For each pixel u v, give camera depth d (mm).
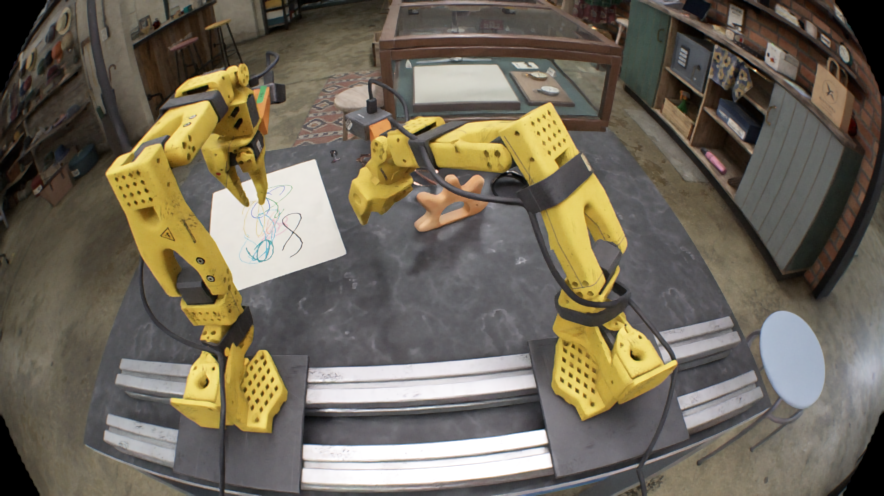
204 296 290
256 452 303
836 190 957
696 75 1879
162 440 303
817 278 1306
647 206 611
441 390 361
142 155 201
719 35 1516
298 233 577
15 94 1475
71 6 1340
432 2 974
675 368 285
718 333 391
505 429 369
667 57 2139
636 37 2419
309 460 311
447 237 564
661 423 276
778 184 1315
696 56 1820
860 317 1148
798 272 1394
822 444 771
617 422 320
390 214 602
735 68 1379
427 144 319
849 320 1162
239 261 538
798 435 862
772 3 1144
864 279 1340
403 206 614
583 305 290
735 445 930
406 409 373
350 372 375
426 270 522
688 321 446
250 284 507
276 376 346
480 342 444
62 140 2373
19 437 629
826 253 1226
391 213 603
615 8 2945
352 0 6212
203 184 692
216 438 308
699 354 371
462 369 377
